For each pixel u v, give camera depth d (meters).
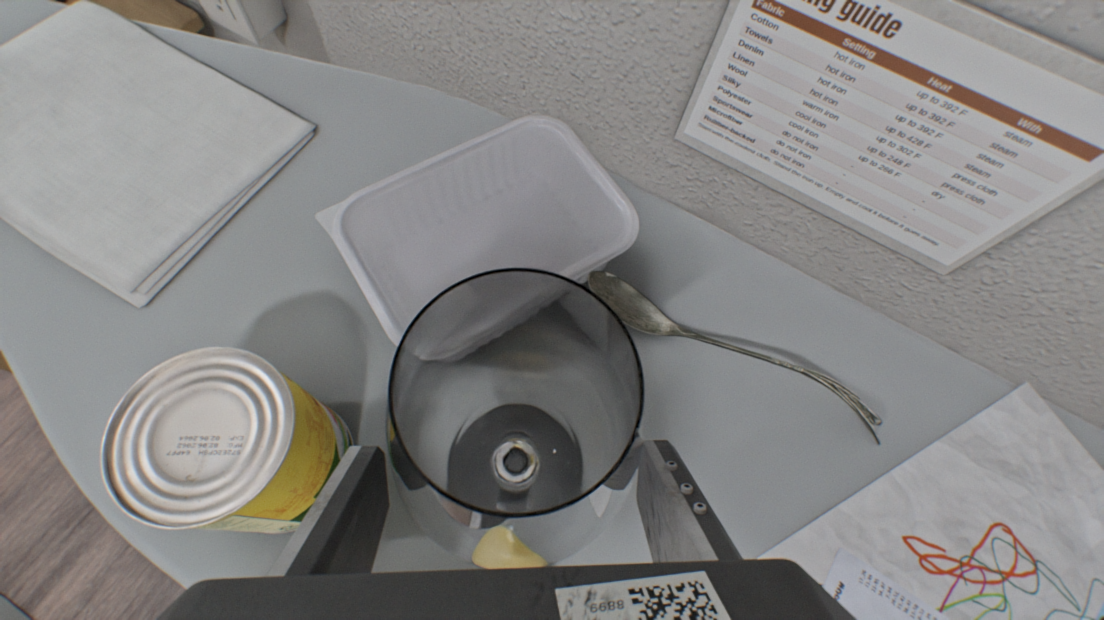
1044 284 0.381
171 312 0.356
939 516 0.339
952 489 0.346
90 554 1.082
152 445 0.230
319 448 0.268
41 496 1.117
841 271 0.476
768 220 0.474
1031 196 0.332
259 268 0.373
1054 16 0.264
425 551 0.310
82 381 0.334
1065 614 0.320
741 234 0.506
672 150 0.468
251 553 0.303
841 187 0.400
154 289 0.359
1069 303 0.383
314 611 0.075
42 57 0.407
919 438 0.359
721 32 0.354
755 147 0.412
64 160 0.390
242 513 0.229
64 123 0.403
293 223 0.389
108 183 0.385
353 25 0.566
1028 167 0.320
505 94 0.526
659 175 0.501
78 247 0.364
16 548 1.077
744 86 0.376
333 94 0.439
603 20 0.401
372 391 0.345
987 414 0.369
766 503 0.335
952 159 0.340
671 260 0.400
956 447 0.358
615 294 0.374
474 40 0.489
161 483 0.224
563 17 0.417
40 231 0.366
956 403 0.371
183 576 0.298
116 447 0.228
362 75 0.450
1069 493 0.351
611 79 0.441
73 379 0.334
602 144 0.509
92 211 0.375
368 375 0.349
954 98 0.311
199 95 0.424
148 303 0.357
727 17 0.344
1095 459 0.362
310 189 0.402
